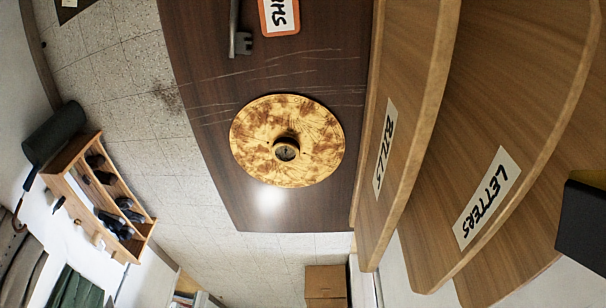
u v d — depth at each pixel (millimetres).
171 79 988
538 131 60
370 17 123
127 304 1407
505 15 68
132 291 1527
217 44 133
